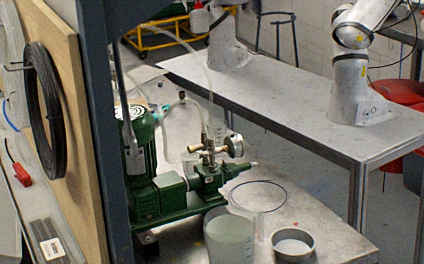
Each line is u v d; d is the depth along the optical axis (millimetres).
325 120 2111
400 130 1999
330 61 4468
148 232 1524
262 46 5346
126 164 1492
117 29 1035
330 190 3287
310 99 2277
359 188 1883
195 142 2037
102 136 1080
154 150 1516
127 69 2718
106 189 1124
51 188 1687
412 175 3159
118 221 1159
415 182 3153
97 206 1163
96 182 1143
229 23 2542
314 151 2013
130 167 1493
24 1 1365
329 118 2107
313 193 3275
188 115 2232
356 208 1919
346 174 3417
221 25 2539
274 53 5184
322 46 4516
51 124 1149
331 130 2041
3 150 1971
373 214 3059
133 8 1032
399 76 3765
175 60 2784
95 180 1141
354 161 1866
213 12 2529
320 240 1513
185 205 1577
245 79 2508
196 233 1584
